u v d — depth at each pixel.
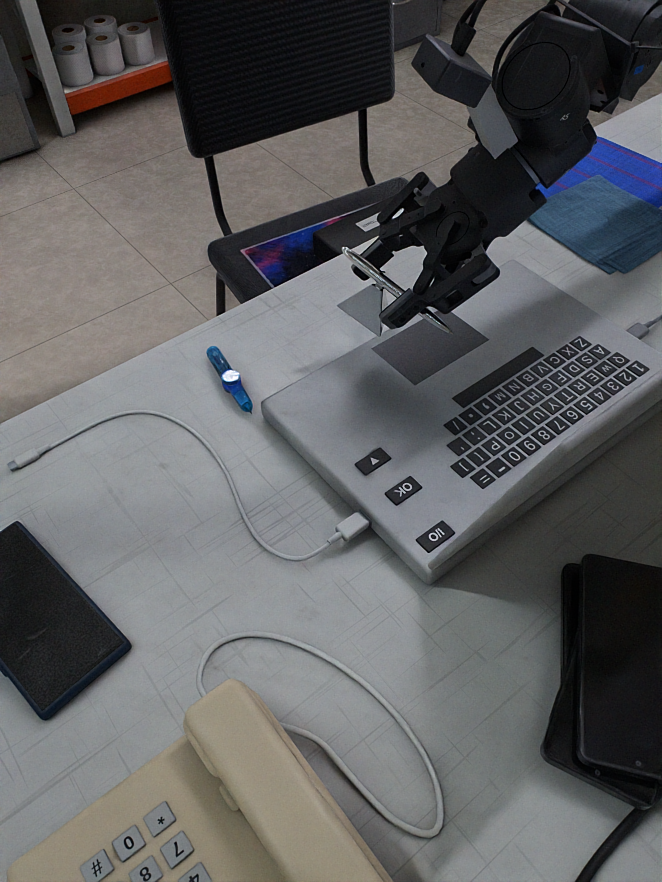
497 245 0.873
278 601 0.585
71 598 0.576
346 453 0.648
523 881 0.462
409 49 2.904
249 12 1.173
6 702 0.538
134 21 2.819
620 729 0.491
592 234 0.873
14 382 1.789
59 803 0.495
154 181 2.341
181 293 1.991
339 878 0.403
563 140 0.564
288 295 0.822
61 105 2.451
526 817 0.484
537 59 0.529
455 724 0.522
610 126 1.040
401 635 0.565
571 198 0.918
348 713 0.528
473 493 0.618
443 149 2.432
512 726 0.521
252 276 1.304
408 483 0.623
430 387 0.696
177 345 0.774
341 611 0.579
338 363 0.719
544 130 0.546
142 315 1.937
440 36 2.972
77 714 0.532
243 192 2.294
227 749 0.447
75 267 2.070
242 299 1.300
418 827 0.481
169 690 0.541
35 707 0.524
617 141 1.014
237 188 2.308
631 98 0.591
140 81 2.569
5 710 0.535
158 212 2.233
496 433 0.659
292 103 1.295
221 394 0.728
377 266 0.693
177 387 0.735
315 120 1.338
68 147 2.479
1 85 2.273
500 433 0.658
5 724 0.528
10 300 1.984
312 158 2.412
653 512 0.632
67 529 0.631
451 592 0.587
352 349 0.733
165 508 0.643
